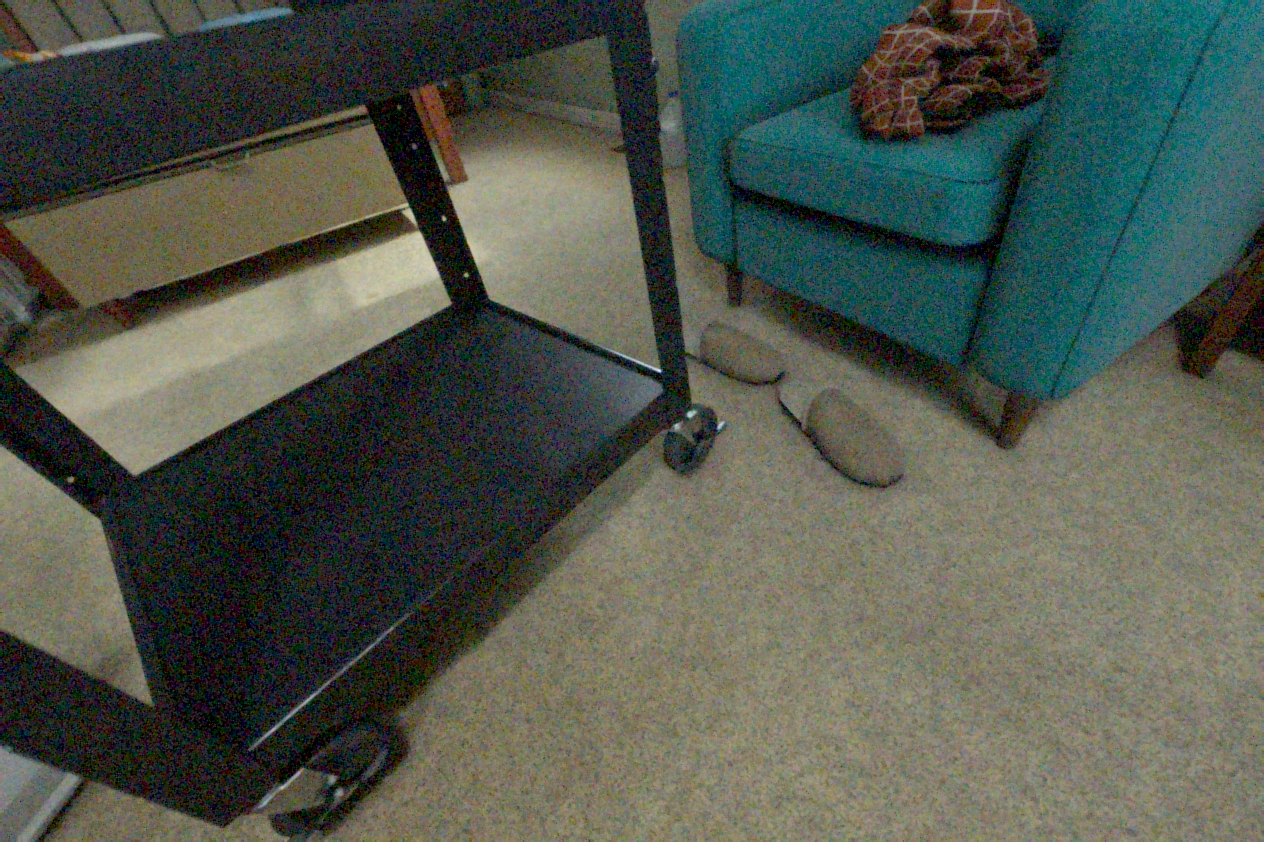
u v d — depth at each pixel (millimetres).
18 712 329
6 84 244
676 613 705
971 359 751
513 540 612
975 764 535
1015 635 621
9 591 919
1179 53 443
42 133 257
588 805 558
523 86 3461
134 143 280
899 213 708
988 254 714
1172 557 663
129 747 383
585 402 766
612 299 1395
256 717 486
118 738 376
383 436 777
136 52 270
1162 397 861
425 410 810
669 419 758
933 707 578
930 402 932
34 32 2877
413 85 368
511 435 735
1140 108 475
